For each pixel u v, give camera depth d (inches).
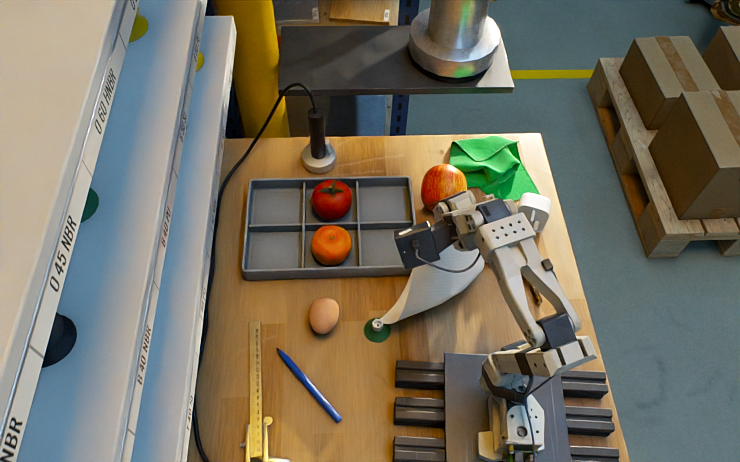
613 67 86.42
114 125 20.34
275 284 35.87
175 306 22.74
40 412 14.96
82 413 14.98
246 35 37.58
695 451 62.26
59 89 13.50
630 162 79.33
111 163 19.42
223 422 31.27
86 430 14.75
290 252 36.96
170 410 20.57
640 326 69.99
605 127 86.40
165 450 19.84
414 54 40.14
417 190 40.15
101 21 14.85
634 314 70.83
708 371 67.18
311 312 33.42
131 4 16.46
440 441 29.92
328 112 61.63
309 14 46.58
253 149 41.68
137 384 16.12
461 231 25.32
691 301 72.05
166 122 20.49
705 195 67.56
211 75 29.77
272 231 37.68
